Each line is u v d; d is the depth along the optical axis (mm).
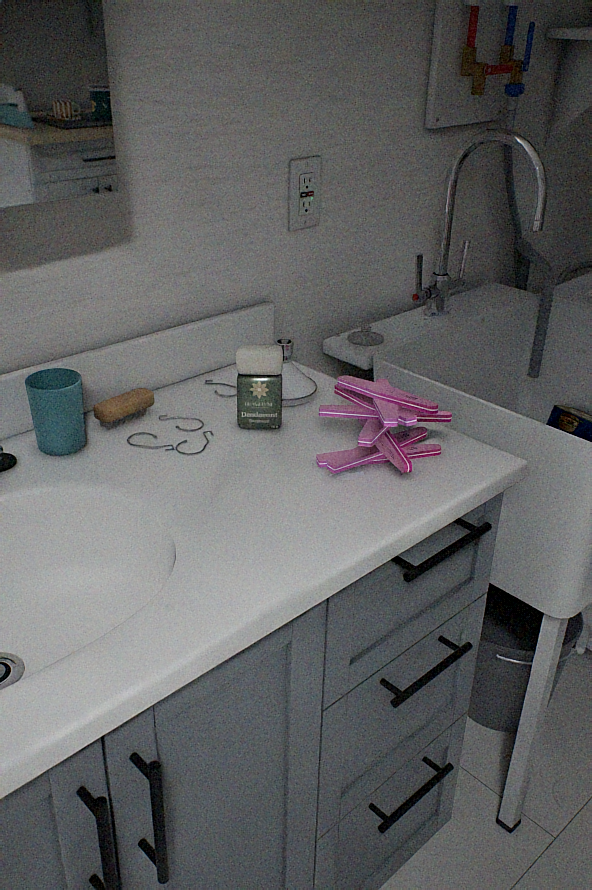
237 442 1169
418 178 1603
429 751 1334
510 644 1973
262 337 1438
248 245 1366
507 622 1955
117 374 1253
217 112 1231
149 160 1181
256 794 1024
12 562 1062
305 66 1314
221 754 939
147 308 1271
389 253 1625
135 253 1221
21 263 1104
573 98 1795
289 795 1066
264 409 1185
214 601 862
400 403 1058
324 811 1151
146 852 866
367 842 1312
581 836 1608
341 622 1000
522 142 1405
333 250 1511
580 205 2071
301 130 1356
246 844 1051
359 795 1212
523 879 1528
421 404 1031
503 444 1305
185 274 1298
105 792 809
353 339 1514
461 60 1538
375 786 1239
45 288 1141
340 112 1401
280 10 1244
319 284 1518
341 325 1604
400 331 1573
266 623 851
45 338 1169
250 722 956
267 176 1341
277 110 1307
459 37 1512
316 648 982
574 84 1784
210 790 950
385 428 1086
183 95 1181
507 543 1378
